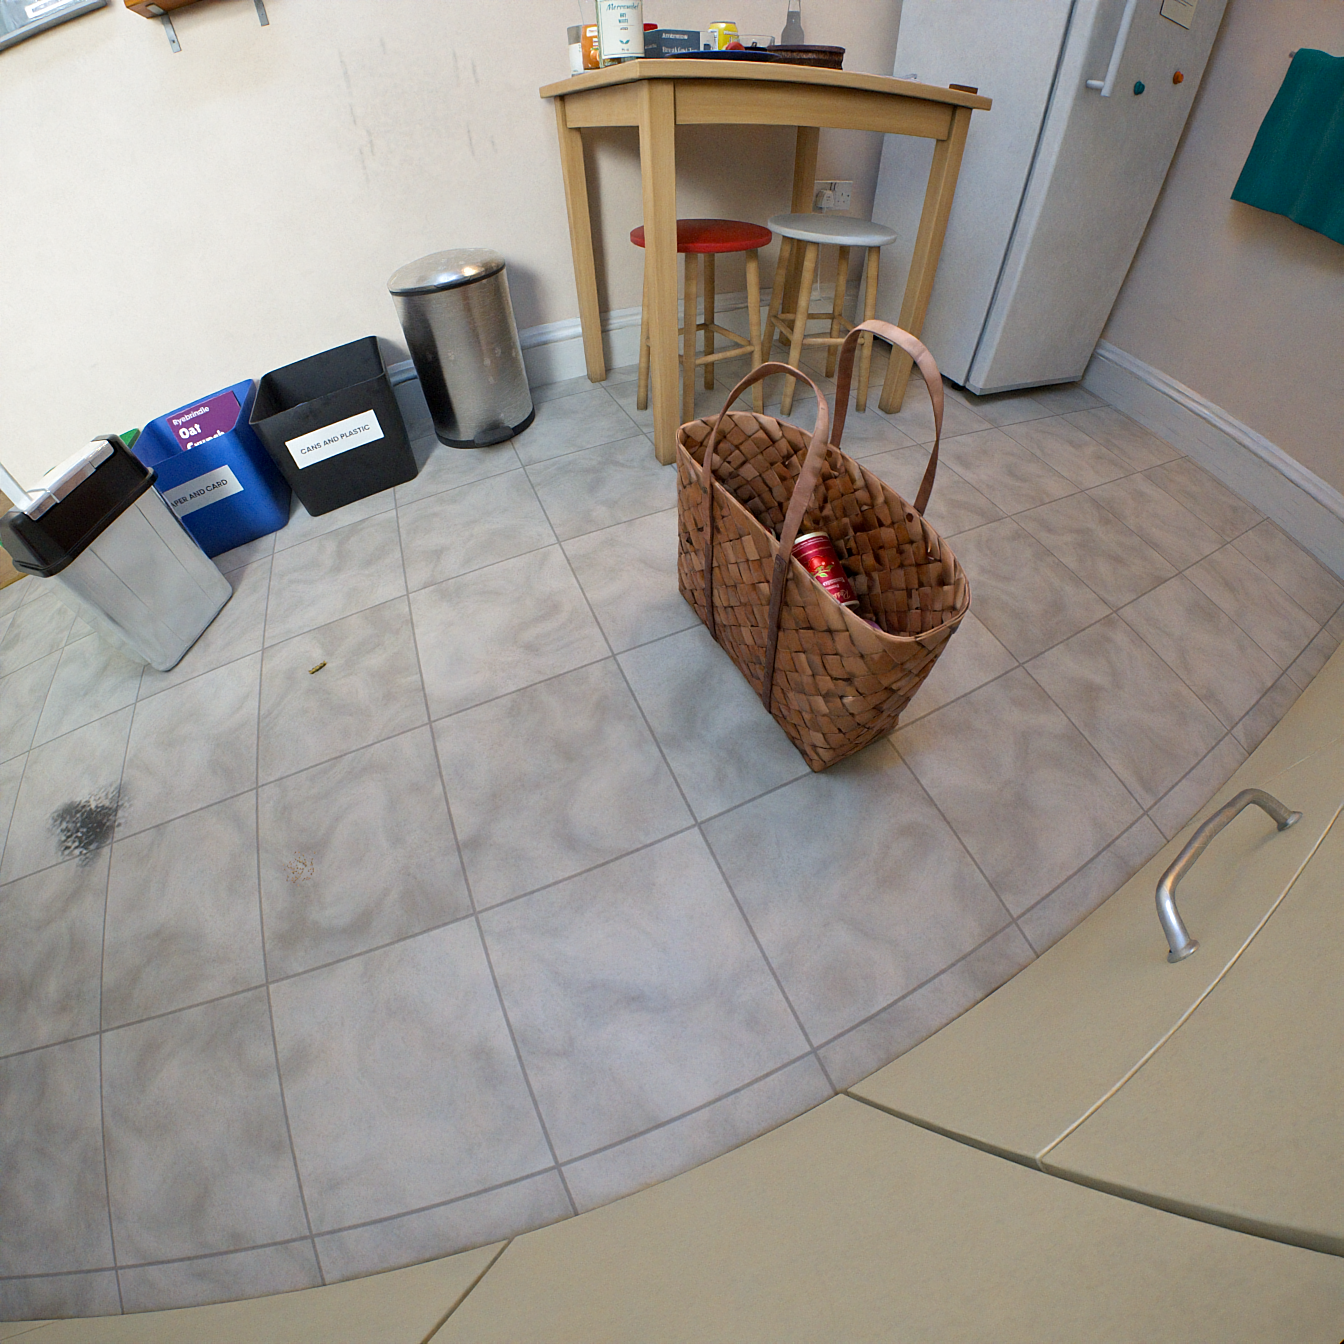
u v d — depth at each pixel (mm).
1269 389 964
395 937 599
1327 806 227
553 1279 218
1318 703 447
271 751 761
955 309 1244
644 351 1183
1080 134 768
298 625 922
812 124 700
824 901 615
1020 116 812
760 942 591
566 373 1450
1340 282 700
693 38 708
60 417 903
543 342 1352
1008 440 1234
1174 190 943
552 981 571
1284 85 558
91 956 551
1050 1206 116
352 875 646
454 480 1171
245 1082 481
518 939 600
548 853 665
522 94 878
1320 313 772
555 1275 223
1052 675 794
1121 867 600
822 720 624
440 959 585
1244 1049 120
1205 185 867
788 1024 534
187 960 564
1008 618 870
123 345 885
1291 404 925
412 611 927
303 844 671
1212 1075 121
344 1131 461
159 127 630
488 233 1095
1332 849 183
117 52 497
